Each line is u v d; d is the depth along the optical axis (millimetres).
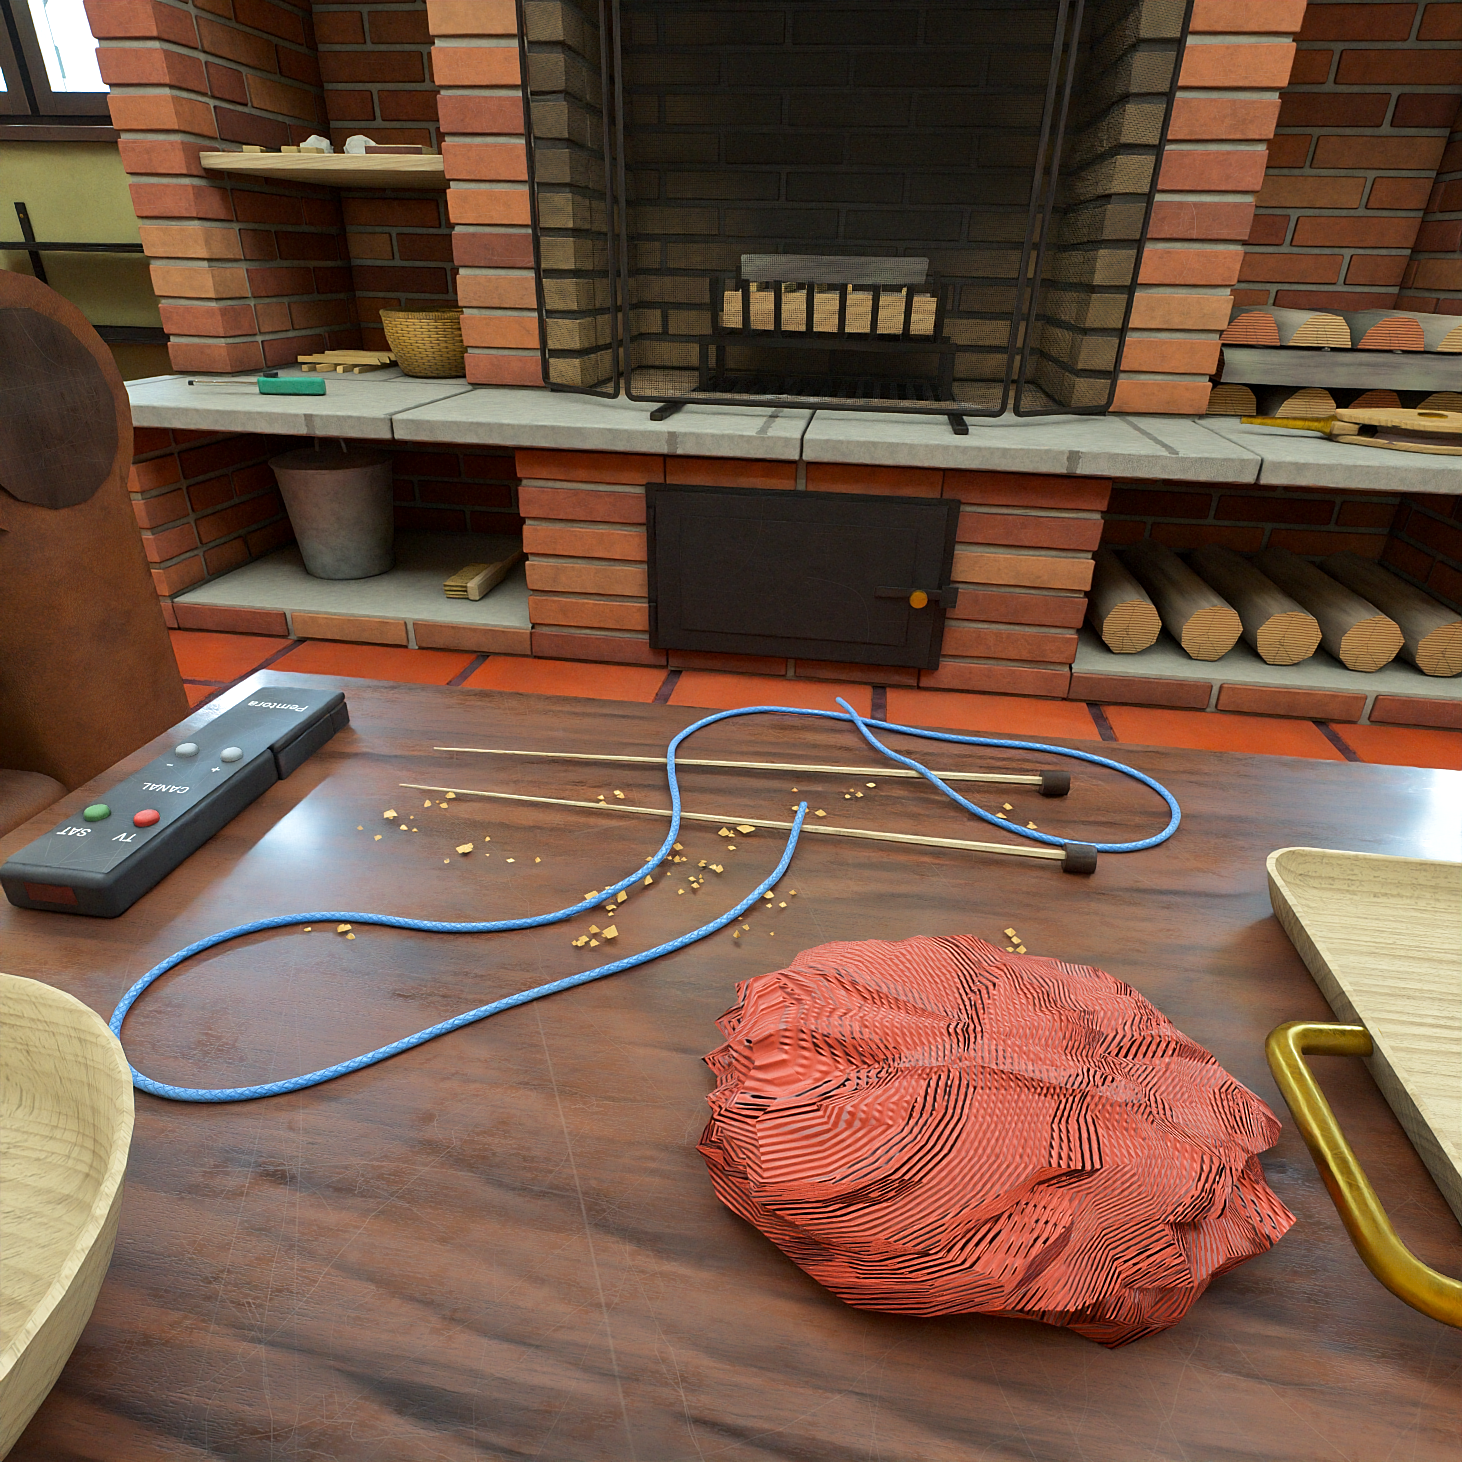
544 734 482
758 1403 202
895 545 1442
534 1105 271
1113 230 1502
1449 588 1664
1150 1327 212
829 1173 218
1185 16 1324
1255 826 417
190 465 1732
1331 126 1805
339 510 1764
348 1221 238
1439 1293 206
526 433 1436
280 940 333
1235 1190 230
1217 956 337
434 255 2153
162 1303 218
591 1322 216
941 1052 240
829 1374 207
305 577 1852
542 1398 202
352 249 2173
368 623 1674
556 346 1713
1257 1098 255
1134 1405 203
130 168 1675
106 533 665
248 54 1789
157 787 389
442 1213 240
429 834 396
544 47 1424
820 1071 242
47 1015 231
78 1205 215
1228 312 1527
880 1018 249
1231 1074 288
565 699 520
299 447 2070
